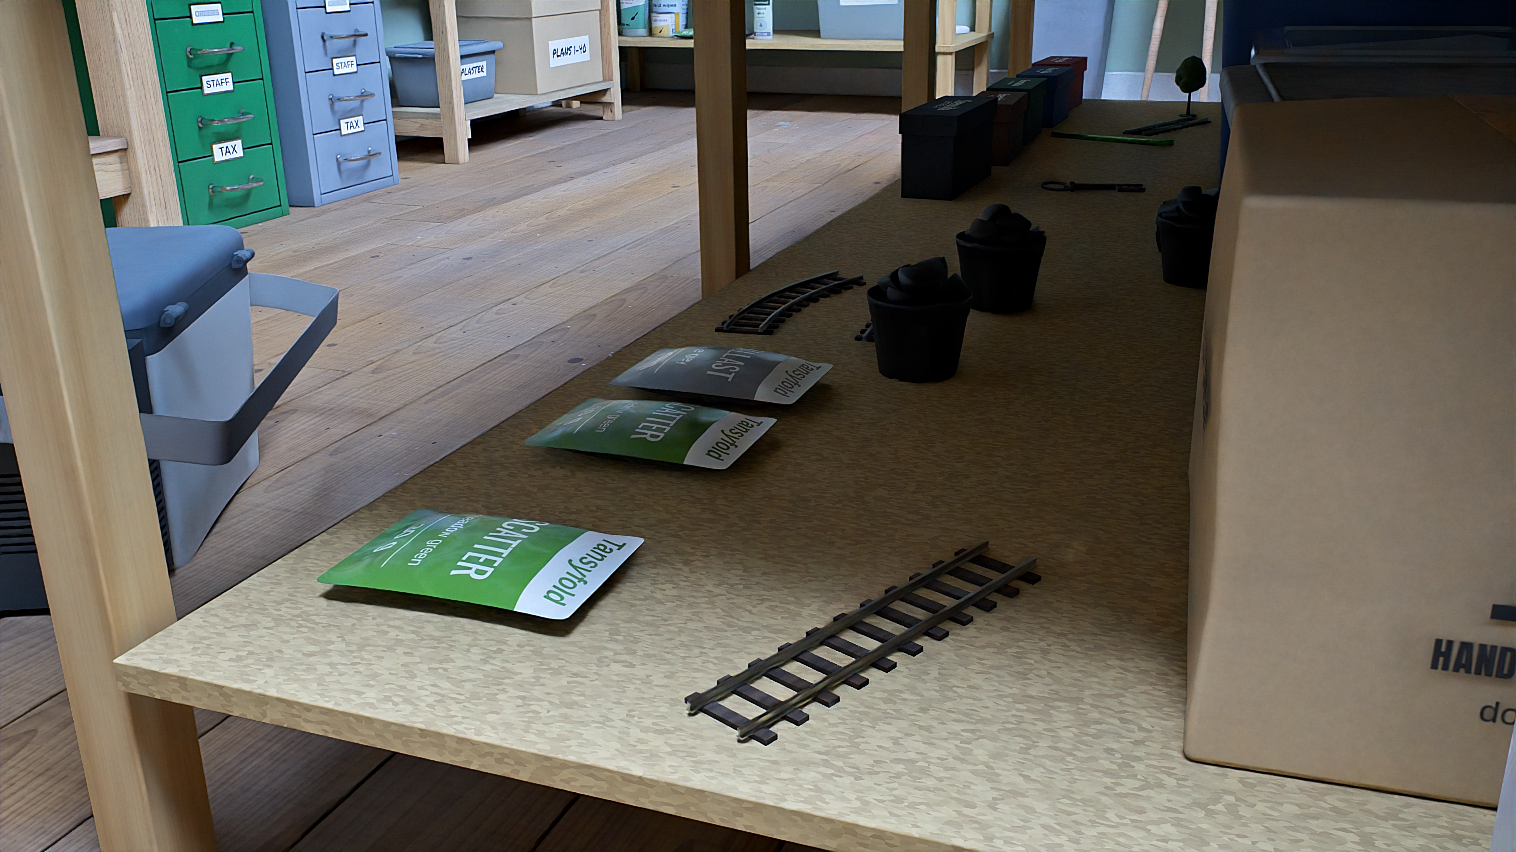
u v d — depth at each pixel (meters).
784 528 0.866
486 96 3.643
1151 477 0.938
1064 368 1.173
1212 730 0.609
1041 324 1.304
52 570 0.730
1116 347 1.229
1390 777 0.590
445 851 0.845
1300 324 0.538
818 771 0.615
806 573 0.805
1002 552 0.828
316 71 2.833
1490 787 0.579
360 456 1.489
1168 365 1.177
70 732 0.980
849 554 0.828
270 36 2.763
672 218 2.710
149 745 0.763
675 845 0.847
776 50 4.746
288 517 1.335
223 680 0.698
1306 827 0.574
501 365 1.797
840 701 0.671
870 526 0.867
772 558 0.824
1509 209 0.505
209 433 1.065
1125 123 2.622
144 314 1.143
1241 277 0.540
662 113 4.289
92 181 0.684
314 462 1.474
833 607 0.764
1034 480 0.936
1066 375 1.154
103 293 0.698
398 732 0.661
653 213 2.761
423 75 3.456
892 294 1.125
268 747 0.957
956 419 1.054
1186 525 0.862
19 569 1.125
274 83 2.797
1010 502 0.900
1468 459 0.536
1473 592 0.552
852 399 1.103
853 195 2.919
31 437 0.702
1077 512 0.884
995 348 1.231
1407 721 0.579
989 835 0.570
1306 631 0.582
